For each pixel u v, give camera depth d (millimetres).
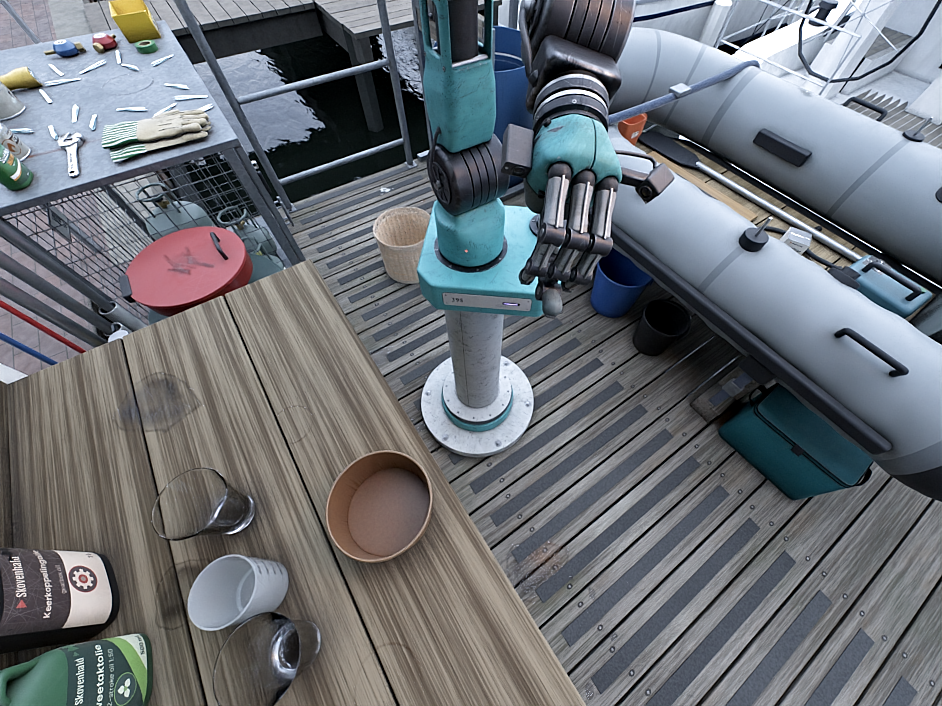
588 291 1944
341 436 647
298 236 2119
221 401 677
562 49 270
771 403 1341
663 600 1247
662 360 1733
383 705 468
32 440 634
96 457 621
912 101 3333
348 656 493
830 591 1268
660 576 1283
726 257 1173
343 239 2109
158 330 754
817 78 3235
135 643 475
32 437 637
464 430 1491
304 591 529
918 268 1504
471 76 520
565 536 1342
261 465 619
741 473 1470
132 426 650
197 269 941
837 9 3581
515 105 1935
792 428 1293
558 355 1735
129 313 1139
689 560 1310
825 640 1207
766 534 1357
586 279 289
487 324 976
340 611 518
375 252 2064
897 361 911
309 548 557
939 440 915
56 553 482
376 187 2360
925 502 1424
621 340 1787
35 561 449
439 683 480
